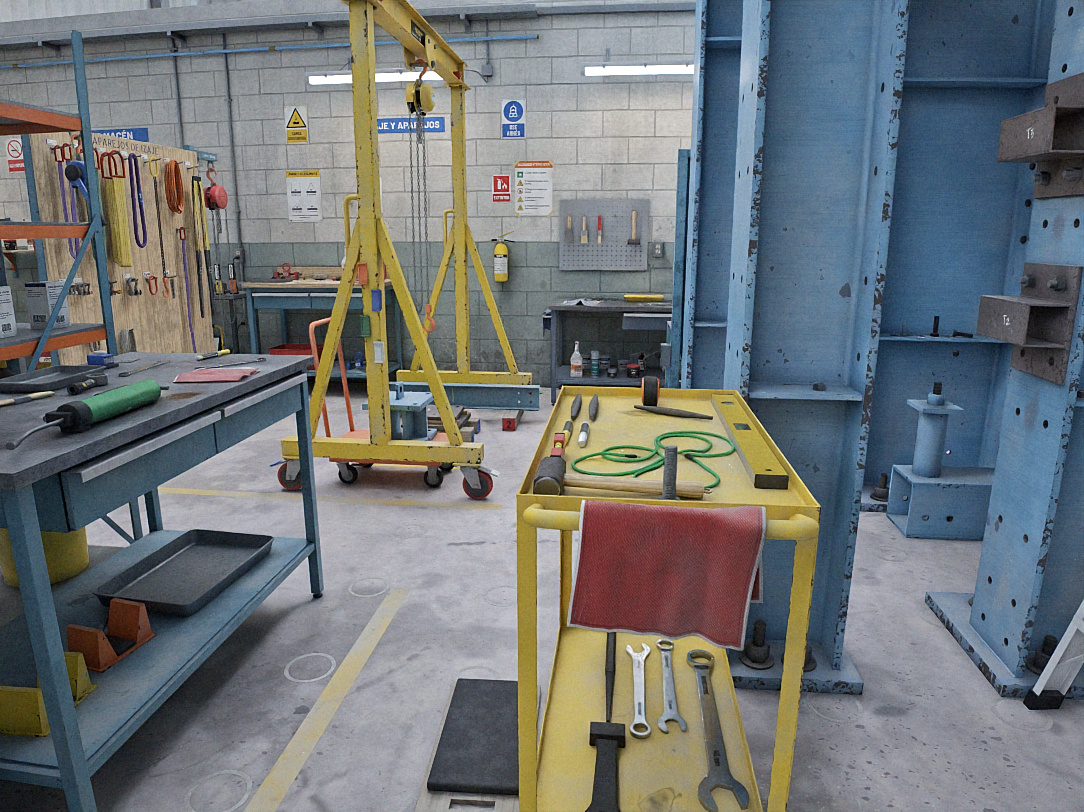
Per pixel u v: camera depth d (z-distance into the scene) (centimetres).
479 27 530.5
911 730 176.6
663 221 547.1
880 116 169.6
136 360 221.2
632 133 535.0
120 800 153.0
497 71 536.3
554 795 131.8
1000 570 201.1
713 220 328.2
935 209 315.3
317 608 237.7
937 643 215.3
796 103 177.0
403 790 158.3
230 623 188.3
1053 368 176.5
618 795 131.7
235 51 551.2
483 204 560.5
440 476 350.9
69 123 212.7
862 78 173.8
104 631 182.0
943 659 206.8
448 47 424.9
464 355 505.9
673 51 518.3
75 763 130.6
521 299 574.2
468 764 161.2
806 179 180.8
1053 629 200.0
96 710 150.7
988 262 317.5
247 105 564.6
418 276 580.0
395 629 225.3
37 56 575.7
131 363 216.0
